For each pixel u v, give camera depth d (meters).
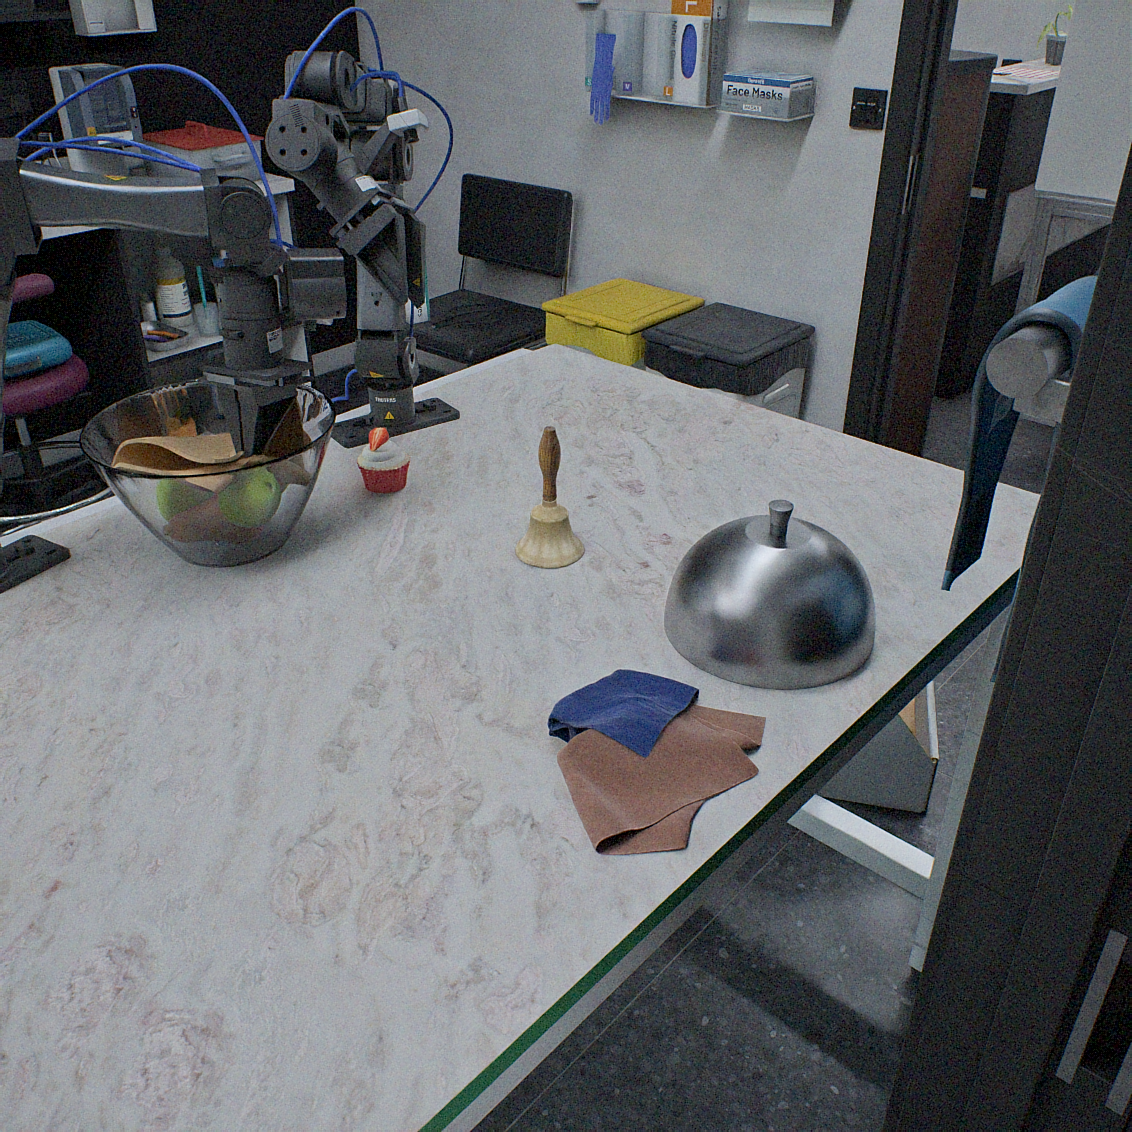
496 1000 0.751
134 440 1.175
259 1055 0.715
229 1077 0.702
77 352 3.168
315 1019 0.738
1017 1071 0.666
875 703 1.037
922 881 1.723
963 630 1.171
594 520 1.347
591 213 3.197
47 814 0.907
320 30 3.464
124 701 1.037
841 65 2.523
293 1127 0.673
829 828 1.819
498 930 0.803
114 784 0.938
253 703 1.035
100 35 2.974
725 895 1.971
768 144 2.726
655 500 1.393
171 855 0.867
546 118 3.173
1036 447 3.631
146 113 3.141
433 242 3.715
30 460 2.848
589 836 0.876
